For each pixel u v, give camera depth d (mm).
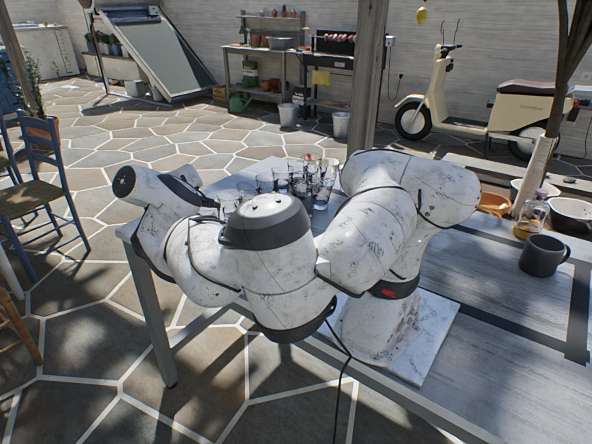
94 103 6007
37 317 1995
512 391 719
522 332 846
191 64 6174
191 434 1463
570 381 738
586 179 3526
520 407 691
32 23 7796
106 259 2430
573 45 1738
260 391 1619
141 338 1868
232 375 1687
